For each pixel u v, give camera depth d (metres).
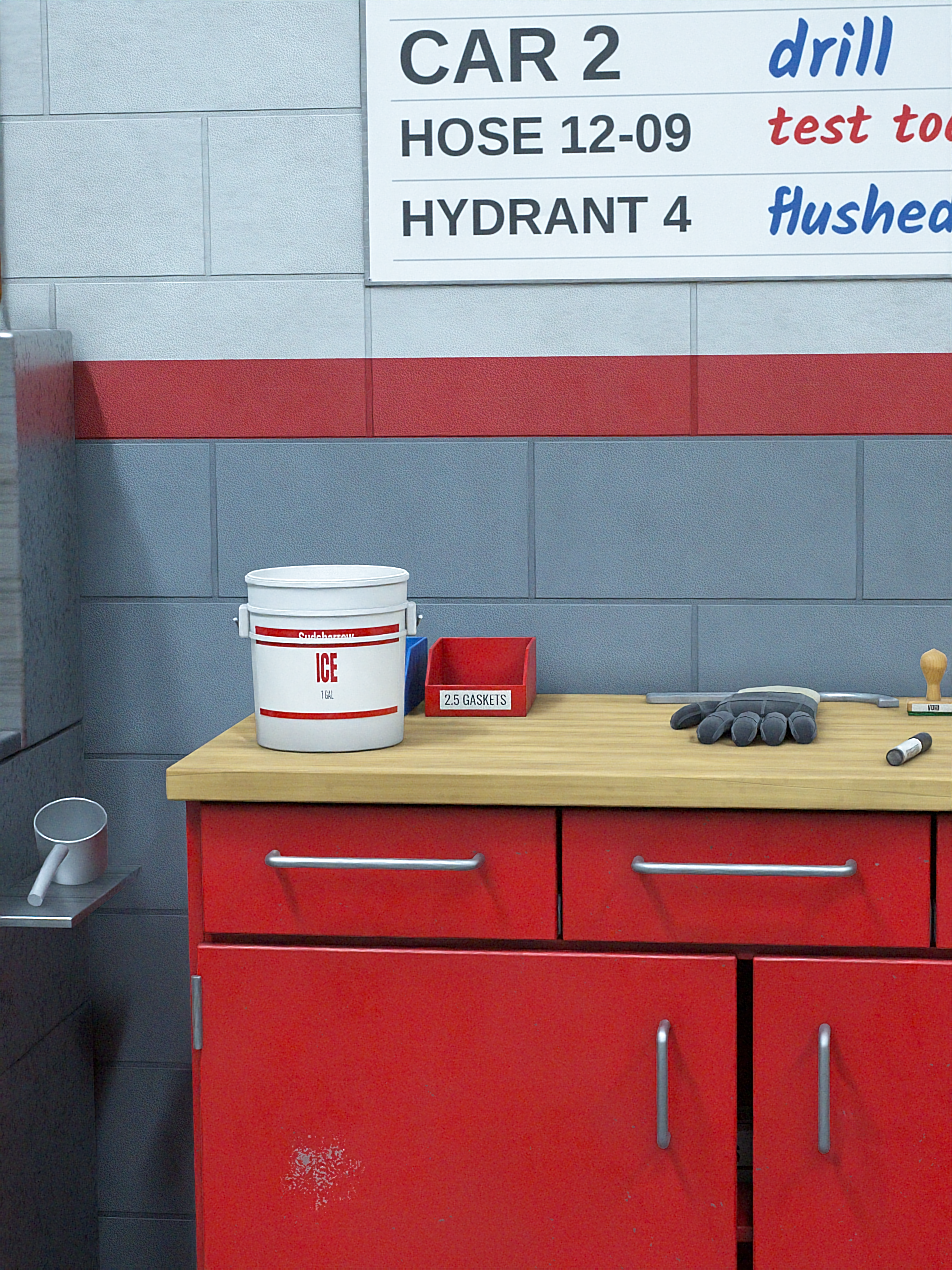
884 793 2.866
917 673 3.454
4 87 3.532
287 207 3.499
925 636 3.448
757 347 3.436
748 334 3.435
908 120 3.374
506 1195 2.997
